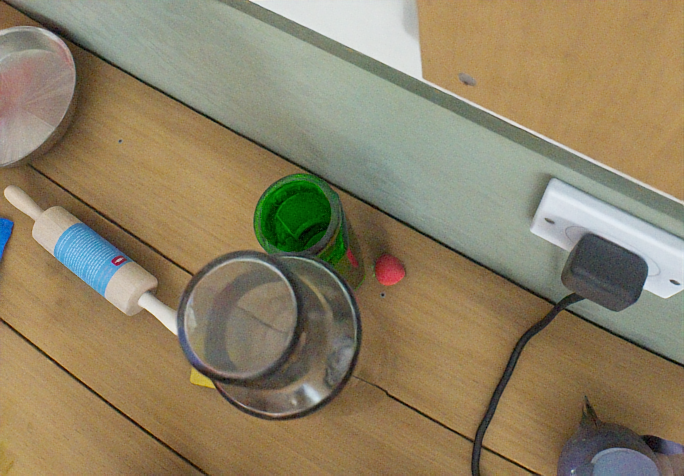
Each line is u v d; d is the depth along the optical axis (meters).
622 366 0.518
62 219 0.560
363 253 0.572
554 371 0.518
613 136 0.219
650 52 0.170
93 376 0.522
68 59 0.655
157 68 0.584
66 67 0.663
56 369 0.525
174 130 0.637
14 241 0.582
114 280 0.528
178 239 0.583
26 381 0.520
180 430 0.500
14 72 0.662
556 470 0.480
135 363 0.528
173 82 0.599
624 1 0.159
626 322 0.487
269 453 0.492
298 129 0.506
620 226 0.306
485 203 0.414
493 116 0.297
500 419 0.501
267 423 0.504
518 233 0.432
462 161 0.370
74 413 0.507
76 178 0.614
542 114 0.232
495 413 0.504
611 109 0.205
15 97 0.647
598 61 0.186
